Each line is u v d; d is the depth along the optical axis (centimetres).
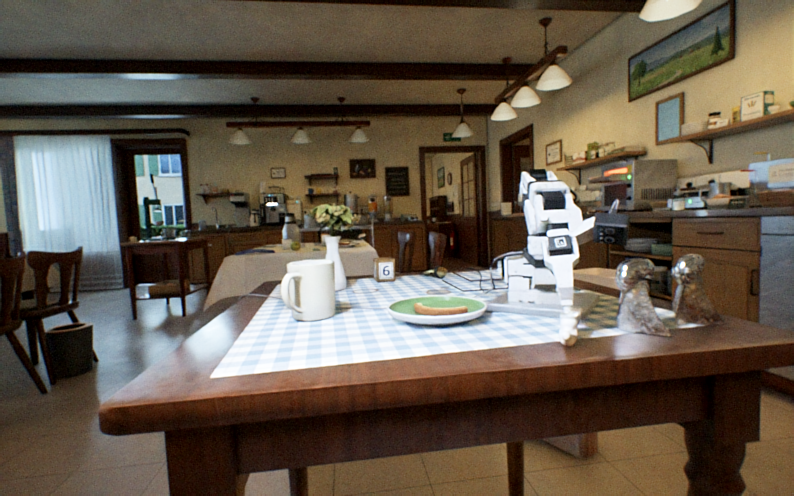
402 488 134.2
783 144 234.5
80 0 303.1
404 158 683.6
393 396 39.9
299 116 603.0
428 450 46.2
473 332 55.2
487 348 48.3
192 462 41.7
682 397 50.3
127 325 383.7
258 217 613.8
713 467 51.9
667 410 50.2
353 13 338.5
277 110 586.3
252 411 38.1
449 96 580.3
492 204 691.5
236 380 41.5
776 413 172.4
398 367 43.3
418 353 47.5
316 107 593.5
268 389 38.9
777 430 159.4
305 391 38.7
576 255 52.3
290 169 659.4
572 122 444.7
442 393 40.6
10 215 590.6
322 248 251.8
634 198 292.5
